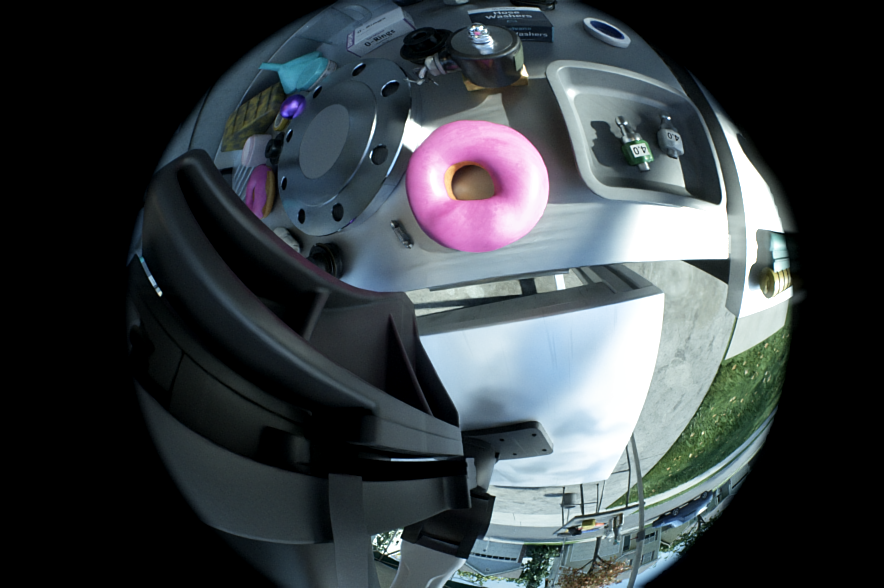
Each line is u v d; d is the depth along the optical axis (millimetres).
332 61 85
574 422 179
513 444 207
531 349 159
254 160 165
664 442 1107
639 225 116
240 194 261
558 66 58
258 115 110
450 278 190
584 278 246
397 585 55
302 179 164
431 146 110
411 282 205
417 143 143
